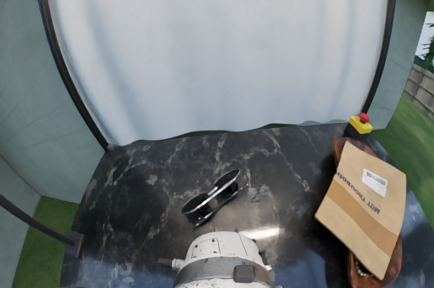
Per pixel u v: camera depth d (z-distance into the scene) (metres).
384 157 0.269
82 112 0.314
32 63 0.243
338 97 0.363
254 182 0.299
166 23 0.236
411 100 2.403
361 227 0.143
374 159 0.232
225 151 0.375
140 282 0.163
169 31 0.249
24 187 0.912
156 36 0.251
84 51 0.229
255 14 0.221
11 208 0.071
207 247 0.109
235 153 0.366
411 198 0.142
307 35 0.244
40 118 0.427
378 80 0.262
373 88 0.292
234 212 0.256
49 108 0.406
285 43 0.272
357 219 0.154
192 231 0.221
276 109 0.408
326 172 0.286
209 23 0.238
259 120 0.415
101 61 0.265
